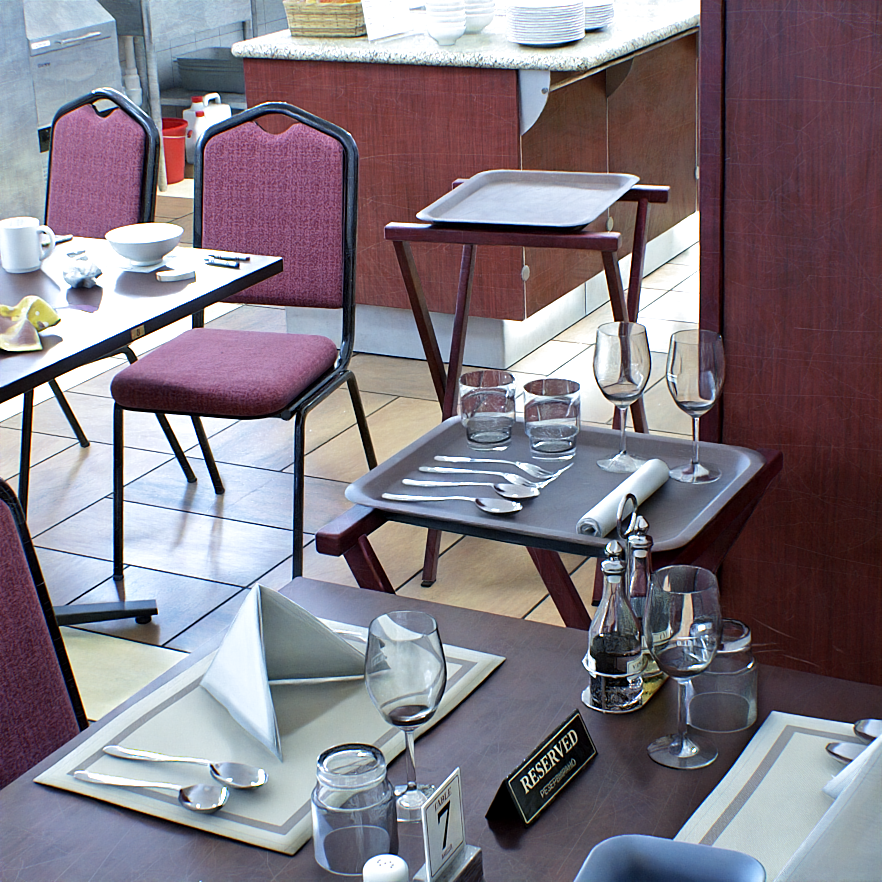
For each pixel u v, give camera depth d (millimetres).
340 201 4156
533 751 1759
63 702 2303
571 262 5464
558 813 1742
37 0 7099
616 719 1903
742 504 2380
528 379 5274
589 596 3933
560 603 2680
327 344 4116
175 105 8828
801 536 2630
